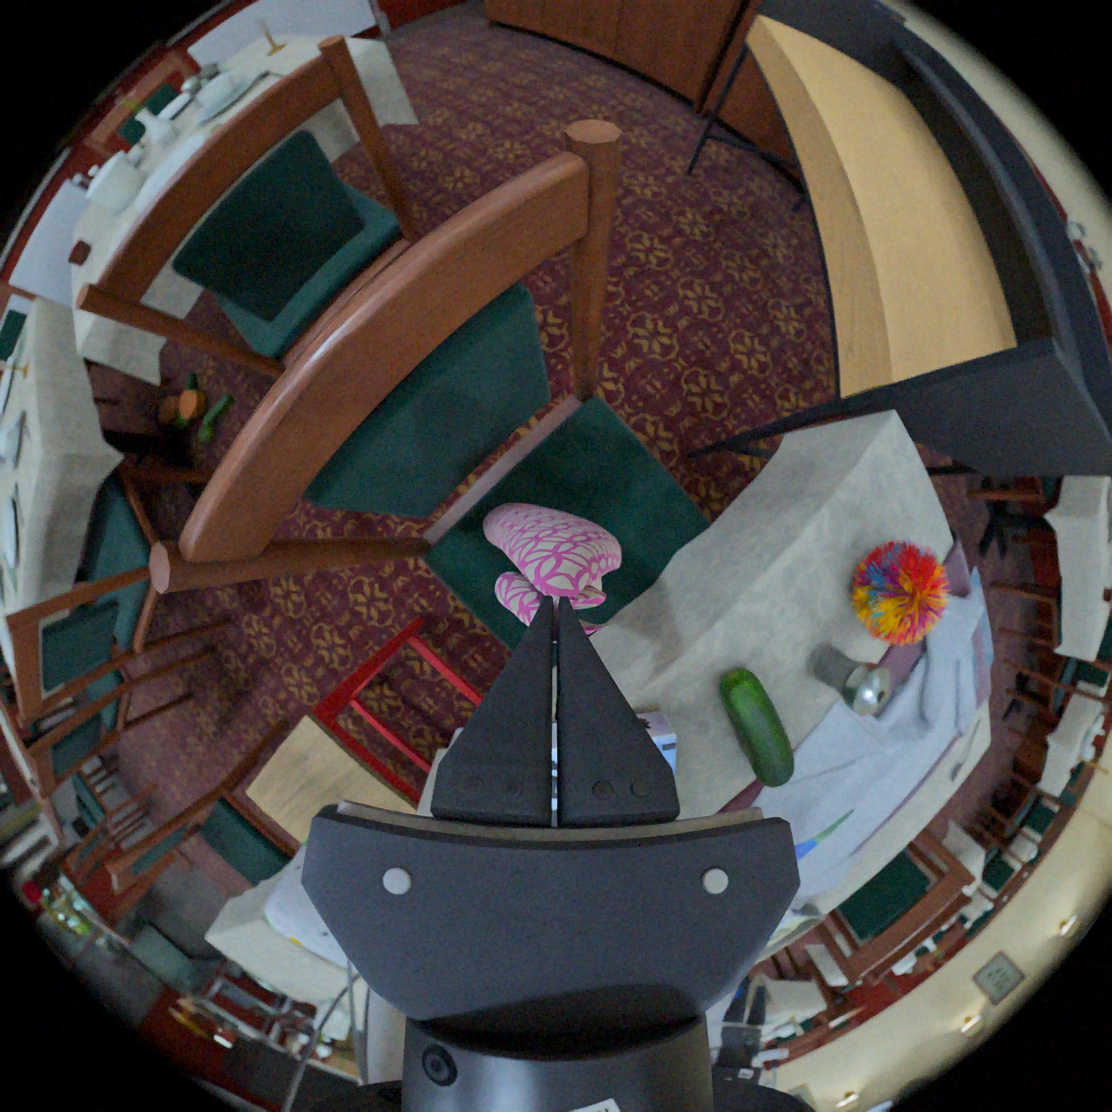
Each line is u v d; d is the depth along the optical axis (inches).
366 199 19.31
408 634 36.33
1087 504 16.33
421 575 41.64
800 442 18.02
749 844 2.31
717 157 35.60
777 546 12.99
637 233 37.53
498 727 3.41
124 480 22.03
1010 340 11.58
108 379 34.58
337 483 9.82
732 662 12.77
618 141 5.27
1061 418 5.83
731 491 41.78
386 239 20.32
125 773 44.75
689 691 12.83
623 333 39.24
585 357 16.81
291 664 42.37
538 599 7.76
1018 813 39.11
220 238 8.98
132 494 22.55
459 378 10.43
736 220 37.34
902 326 11.52
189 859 48.38
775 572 12.43
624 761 3.14
